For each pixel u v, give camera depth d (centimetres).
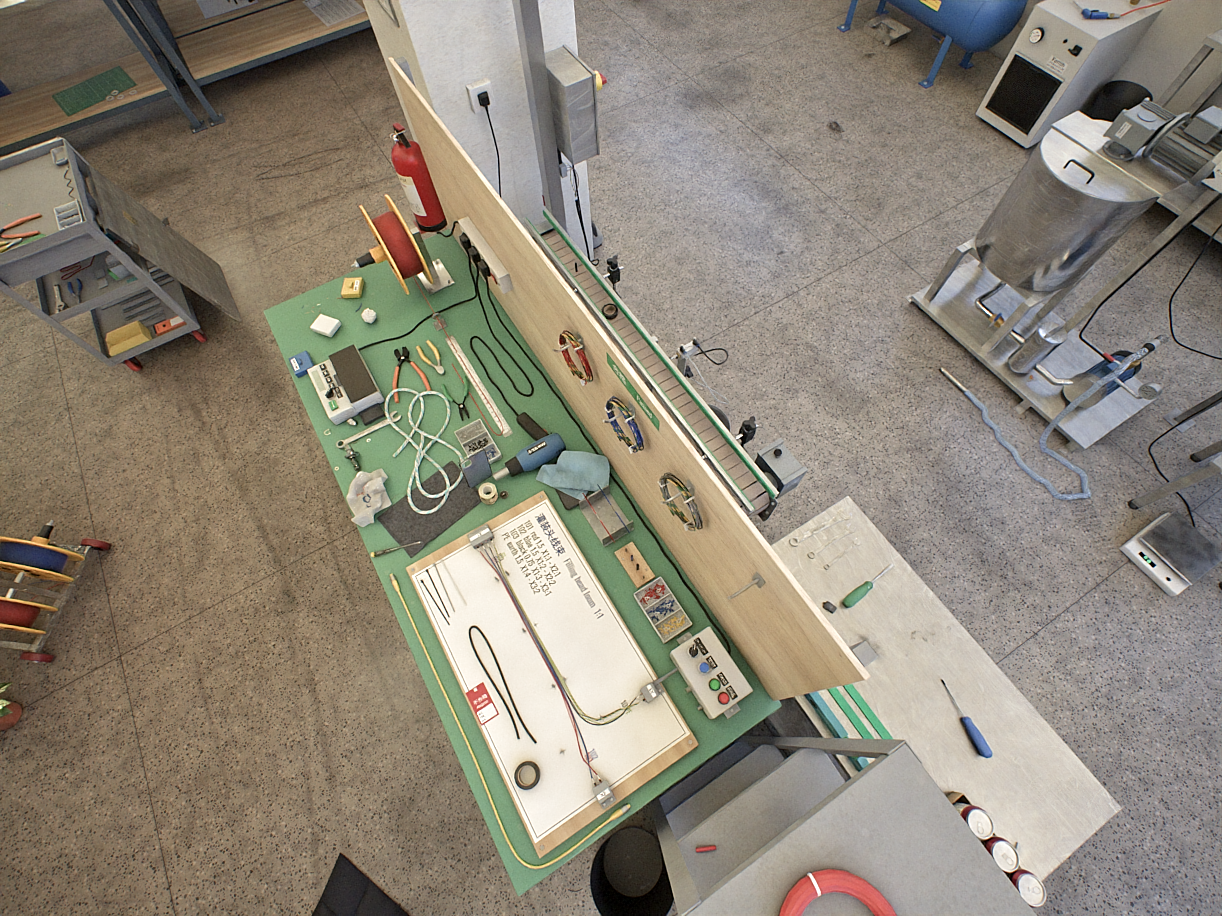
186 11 402.3
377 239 182.4
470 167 140.6
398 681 222.2
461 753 138.7
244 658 227.9
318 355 193.2
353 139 368.7
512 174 238.5
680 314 297.0
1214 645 218.1
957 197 327.7
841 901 74.1
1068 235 217.2
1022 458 254.8
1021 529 240.6
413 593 156.4
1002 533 240.1
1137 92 325.2
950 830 77.1
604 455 172.7
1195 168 194.1
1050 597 228.0
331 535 249.6
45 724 219.5
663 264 312.6
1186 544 228.0
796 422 266.7
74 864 199.1
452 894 191.8
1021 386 262.5
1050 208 214.5
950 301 285.5
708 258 313.5
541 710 140.7
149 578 243.8
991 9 324.2
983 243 247.7
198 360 294.2
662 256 315.2
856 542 163.7
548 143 205.3
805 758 120.0
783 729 192.4
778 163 345.3
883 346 283.9
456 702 143.8
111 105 357.0
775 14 415.6
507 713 140.7
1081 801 134.4
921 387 272.8
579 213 238.0
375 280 207.3
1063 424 253.2
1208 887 186.0
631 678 143.3
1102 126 217.2
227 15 398.2
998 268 243.7
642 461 136.6
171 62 414.2
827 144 351.4
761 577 103.1
